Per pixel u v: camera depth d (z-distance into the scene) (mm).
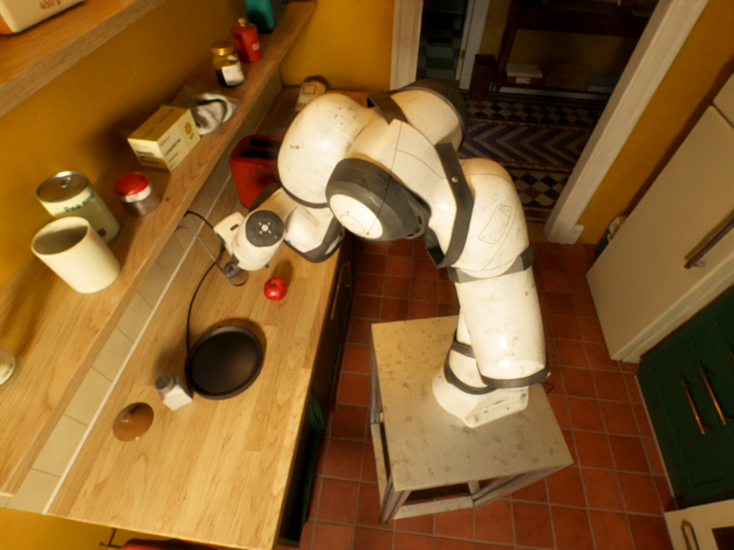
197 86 1014
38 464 675
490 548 1404
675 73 1571
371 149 389
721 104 1312
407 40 1580
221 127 887
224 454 769
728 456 1219
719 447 1257
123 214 696
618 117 1736
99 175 768
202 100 894
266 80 1069
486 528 1443
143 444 777
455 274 481
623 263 1824
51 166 658
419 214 395
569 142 3129
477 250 431
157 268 979
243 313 983
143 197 670
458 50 4287
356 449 1619
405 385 885
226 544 674
